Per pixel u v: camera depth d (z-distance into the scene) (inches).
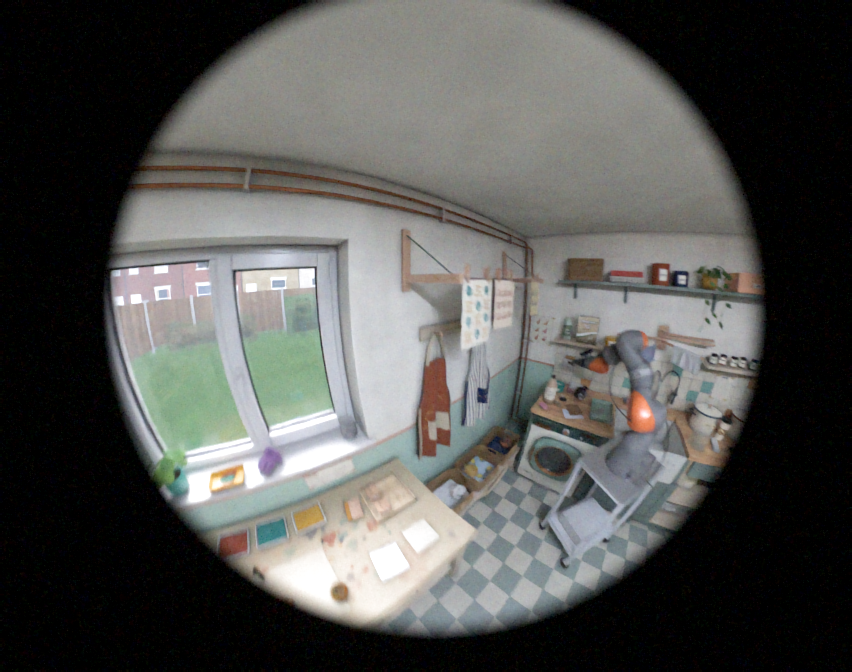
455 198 40.31
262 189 18.42
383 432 36.33
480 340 33.42
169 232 10.96
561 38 5.28
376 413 34.95
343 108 13.24
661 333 39.73
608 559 18.96
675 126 7.69
